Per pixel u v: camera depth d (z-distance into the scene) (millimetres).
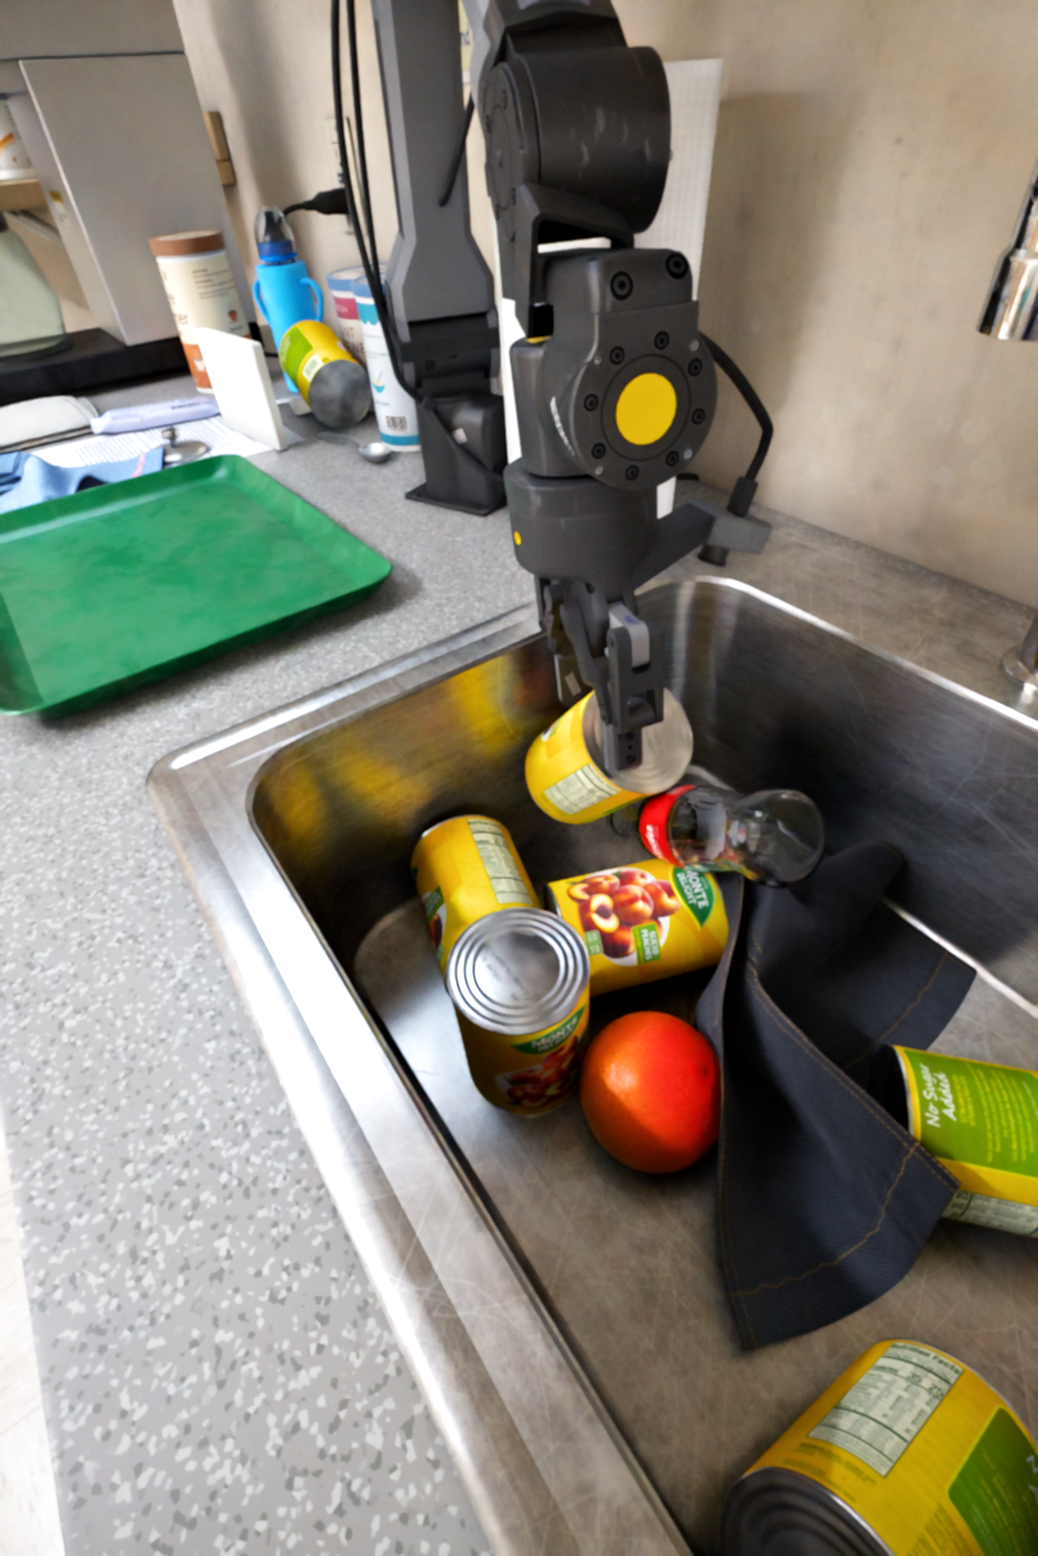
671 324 245
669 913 429
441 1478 185
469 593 527
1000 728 395
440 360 569
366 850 481
